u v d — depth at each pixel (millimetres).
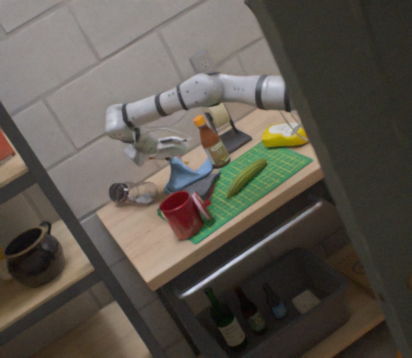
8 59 2231
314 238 2905
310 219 2868
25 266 2054
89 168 2443
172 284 2053
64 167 2408
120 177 2497
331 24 950
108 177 2480
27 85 2278
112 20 2317
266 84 1818
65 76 2316
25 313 2034
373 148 1039
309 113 979
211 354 2183
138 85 2419
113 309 2584
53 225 2433
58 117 2347
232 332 2626
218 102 1958
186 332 2715
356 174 1040
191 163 2476
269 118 2499
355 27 967
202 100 1891
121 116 2065
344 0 948
